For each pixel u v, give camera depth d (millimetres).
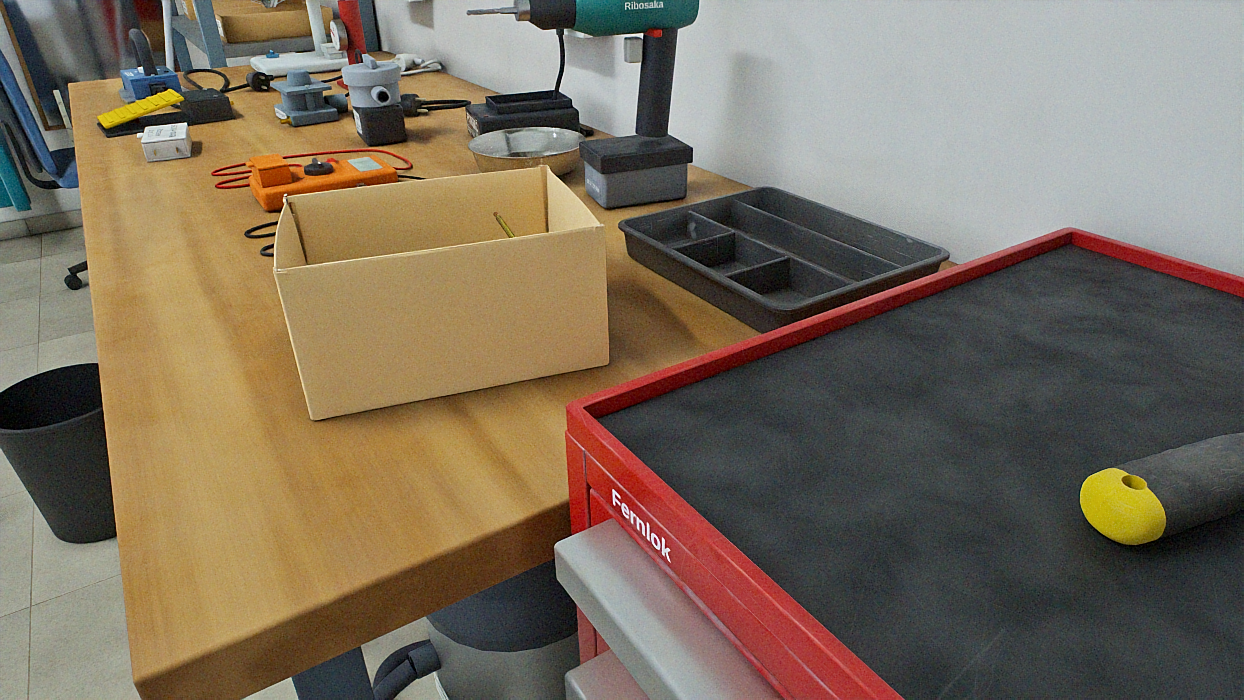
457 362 545
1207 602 301
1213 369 450
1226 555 322
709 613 340
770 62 882
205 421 533
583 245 537
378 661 1449
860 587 311
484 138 1041
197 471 485
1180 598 303
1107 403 422
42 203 3474
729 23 920
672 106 1058
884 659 281
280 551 422
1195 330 491
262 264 775
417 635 1500
